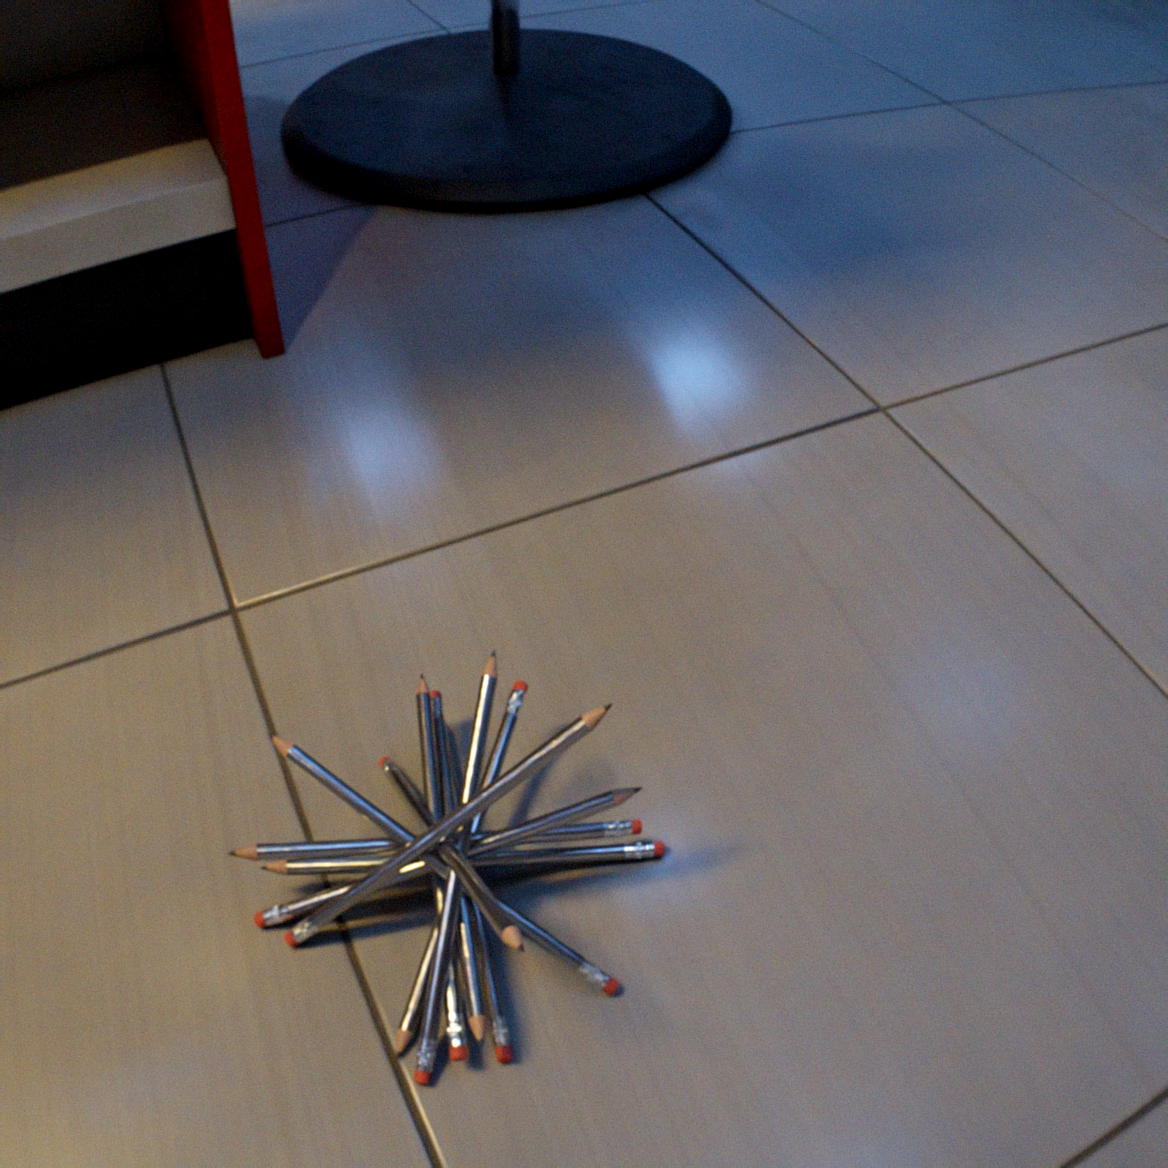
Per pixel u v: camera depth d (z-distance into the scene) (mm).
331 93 1107
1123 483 706
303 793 531
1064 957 466
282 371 785
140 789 530
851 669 591
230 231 753
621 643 603
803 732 561
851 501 688
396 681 583
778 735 559
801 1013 452
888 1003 454
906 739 557
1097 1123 408
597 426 739
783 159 1052
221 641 601
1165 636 606
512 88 1068
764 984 462
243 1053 435
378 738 556
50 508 679
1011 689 580
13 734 551
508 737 519
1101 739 554
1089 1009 446
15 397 754
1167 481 709
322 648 599
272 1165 401
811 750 552
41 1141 399
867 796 532
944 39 1368
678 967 468
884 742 556
